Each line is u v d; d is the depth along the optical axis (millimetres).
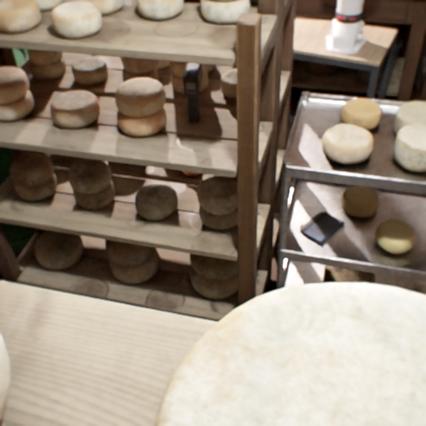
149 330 314
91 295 2133
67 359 302
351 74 3389
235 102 1843
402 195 2094
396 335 197
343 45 2538
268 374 187
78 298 335
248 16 1294
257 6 1600
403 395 179
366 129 1793
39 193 2000
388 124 1830
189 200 2001
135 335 312
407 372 185
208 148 1647
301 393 181
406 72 3030
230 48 1374
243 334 199
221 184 1830
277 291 217
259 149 1631
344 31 2529
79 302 332
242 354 193
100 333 314
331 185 2157
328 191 2130
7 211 1997
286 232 1829
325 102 1954
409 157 1604
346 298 210
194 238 1849
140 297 2109
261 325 202
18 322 323
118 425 272
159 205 1885
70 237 2242
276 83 1690
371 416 174
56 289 2170
